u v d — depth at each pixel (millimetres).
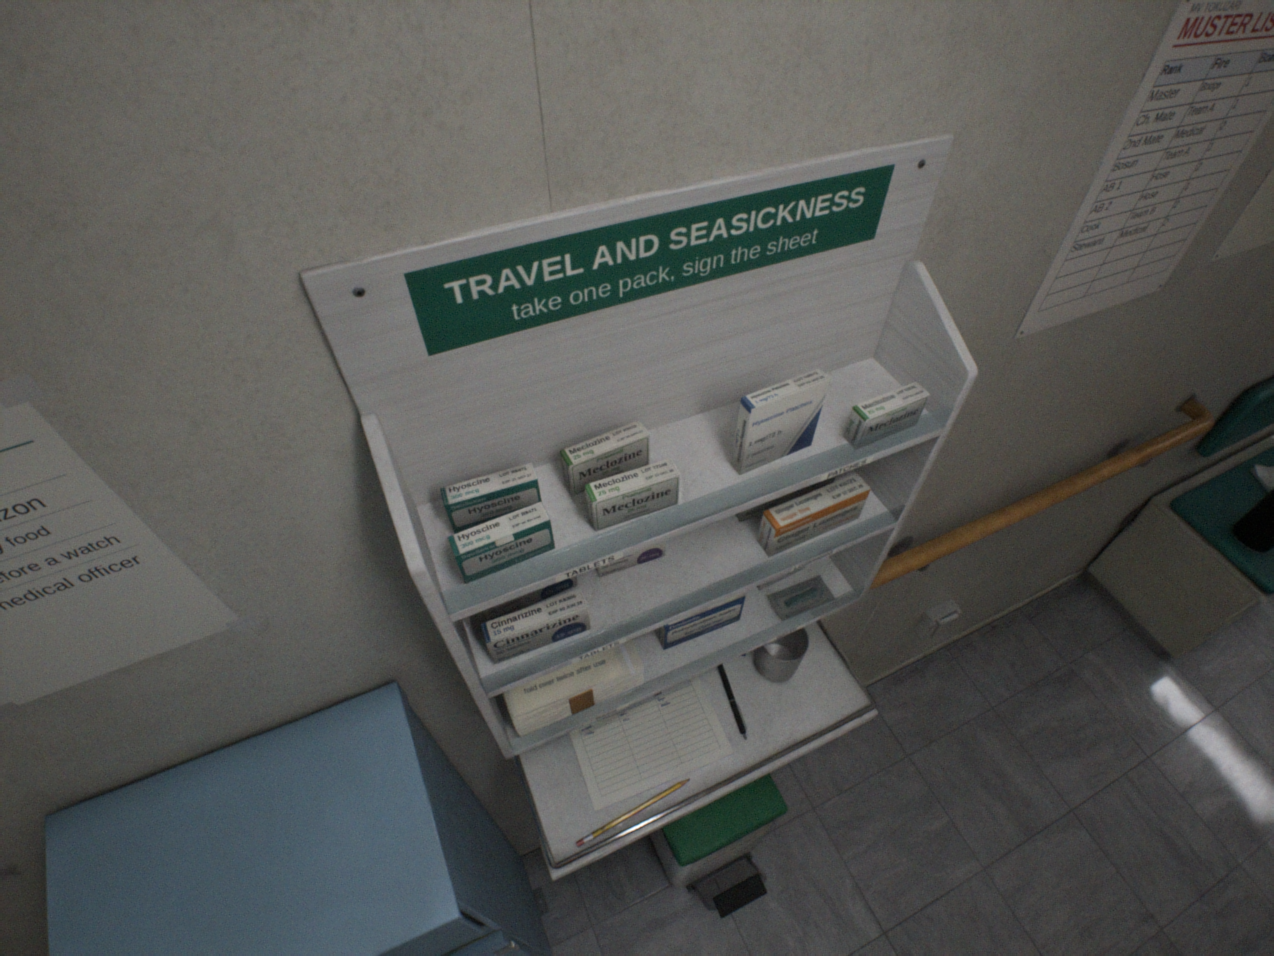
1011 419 1024
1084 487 1189
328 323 428
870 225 577
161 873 648
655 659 853
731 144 472
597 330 531
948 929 1494
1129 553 1903
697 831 1279
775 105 464
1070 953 1457
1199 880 1547
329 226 394
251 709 708
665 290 531
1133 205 742
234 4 300
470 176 410
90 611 515
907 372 679
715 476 610
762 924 1503
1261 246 983
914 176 558
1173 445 1263
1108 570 1989
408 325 455
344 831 684
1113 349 1007
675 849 1260
